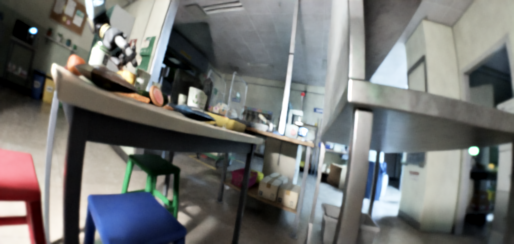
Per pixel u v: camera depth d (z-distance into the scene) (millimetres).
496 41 705
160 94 639
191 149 479
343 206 242
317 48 4259
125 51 553
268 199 1692
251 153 934
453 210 1252
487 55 892
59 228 504
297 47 4539
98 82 267
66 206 165
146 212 458
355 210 228
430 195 1523
